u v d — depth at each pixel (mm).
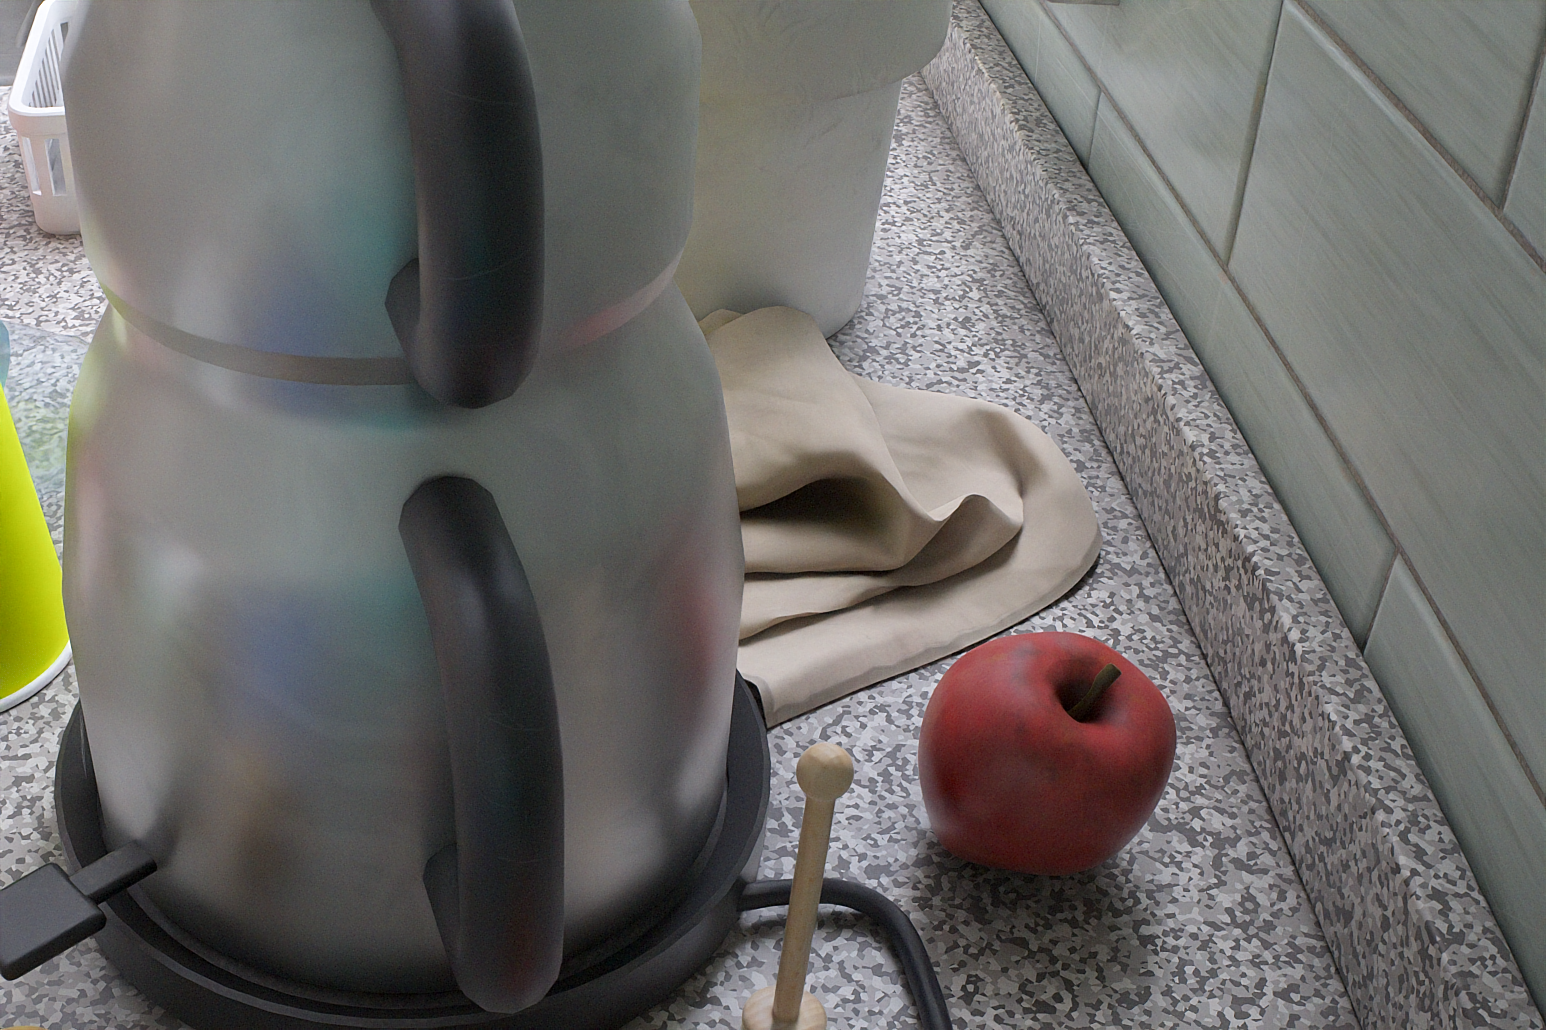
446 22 296
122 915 493
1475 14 430
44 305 772
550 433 401
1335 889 494
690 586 439
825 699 578
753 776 527
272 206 357
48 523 658
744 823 514
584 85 357
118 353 424
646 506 418
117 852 484
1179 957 500
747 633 596
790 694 572
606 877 468
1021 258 775
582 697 428
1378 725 493
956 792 494
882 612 607
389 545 399
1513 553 433
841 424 614
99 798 537
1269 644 537
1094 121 738
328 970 471
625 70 363
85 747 544
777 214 679
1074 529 623
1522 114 415
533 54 350
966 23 858
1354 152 507
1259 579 544
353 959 467
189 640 423
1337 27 510
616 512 412
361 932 460
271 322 374
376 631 407
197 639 422
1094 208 716
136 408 417
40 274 792
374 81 345
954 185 838
